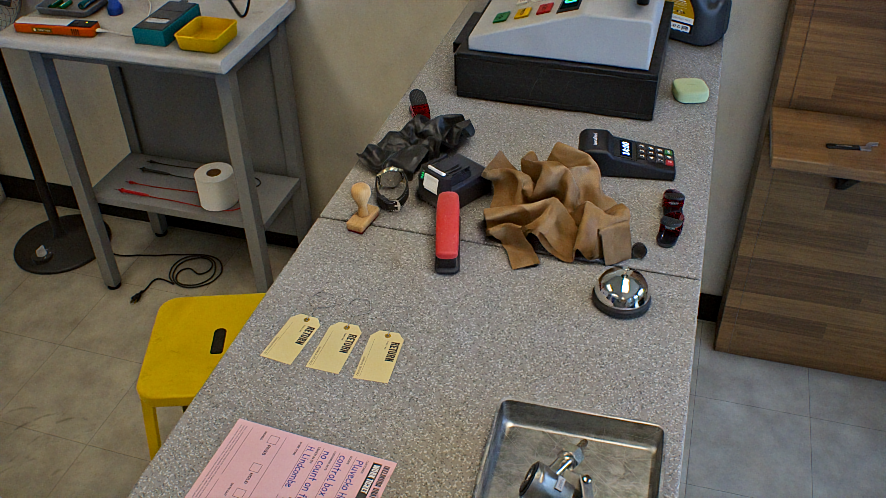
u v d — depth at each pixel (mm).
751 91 2141
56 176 3060
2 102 2916
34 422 2332
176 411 2358
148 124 2706
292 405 1114
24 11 2651
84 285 2787
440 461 1040
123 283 2792
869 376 2398
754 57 2087
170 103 2628
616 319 1231
